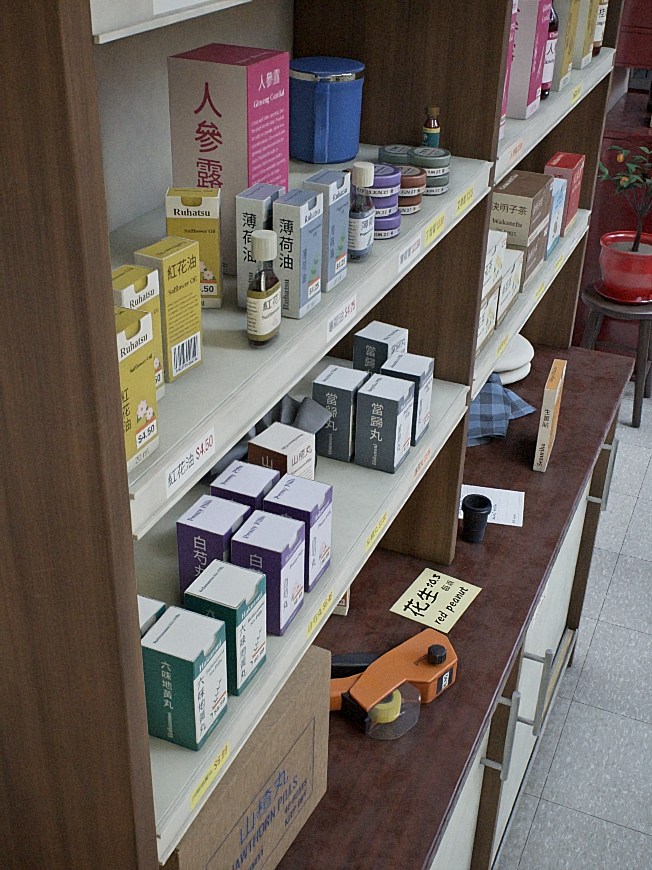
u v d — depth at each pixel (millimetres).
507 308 1562
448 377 1376
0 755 750
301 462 1061
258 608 872
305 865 1079
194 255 715
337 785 1169
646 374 3522
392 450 1166
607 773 2231
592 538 2323
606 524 3020
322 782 1142
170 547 1053
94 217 521
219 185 869
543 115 1424
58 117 488
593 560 2872
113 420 579
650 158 3425
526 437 1837
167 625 814
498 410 1883
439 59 1196
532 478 1723
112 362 565
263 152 867
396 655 1296
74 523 609
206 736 834
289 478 998
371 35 1214
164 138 1040
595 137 1937
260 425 1183
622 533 2984
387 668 1276
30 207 518
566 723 2351
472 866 1782
